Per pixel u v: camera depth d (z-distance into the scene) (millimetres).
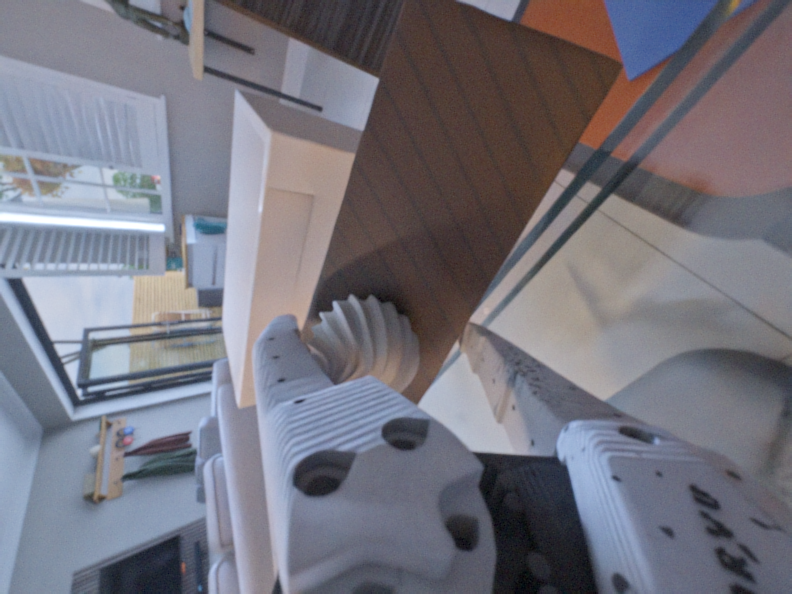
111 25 1744
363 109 1641
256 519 1258
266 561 1179
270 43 2116
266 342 76
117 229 2513
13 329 2744
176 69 1997
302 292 703
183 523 3708
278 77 2278
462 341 104
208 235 2603
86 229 2392
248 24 1997
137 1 1727
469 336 103
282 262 615
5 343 2804
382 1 364
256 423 1520
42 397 3445
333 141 574
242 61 2118
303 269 661
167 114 2142
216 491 1399
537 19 389
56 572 3082
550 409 59
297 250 615
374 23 370
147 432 4211
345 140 631
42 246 2379
